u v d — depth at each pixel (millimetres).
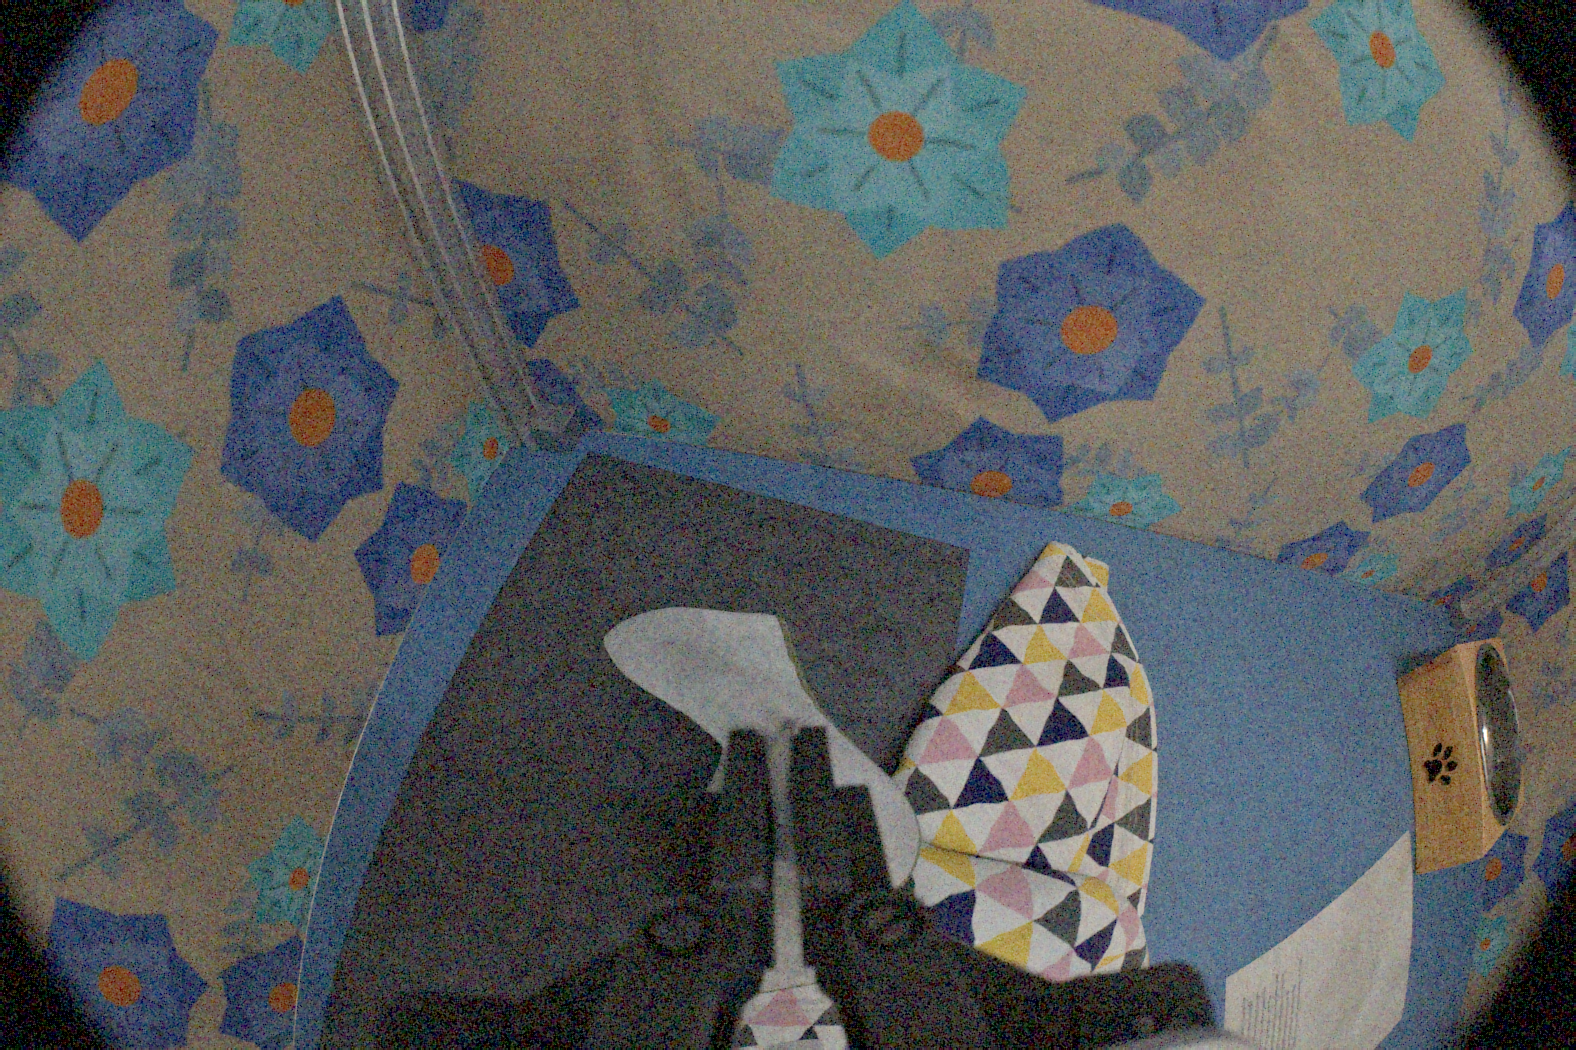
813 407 308
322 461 196
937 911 164
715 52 145
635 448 361
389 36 117
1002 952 147
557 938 182
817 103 159
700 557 306
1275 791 206
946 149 164
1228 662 262
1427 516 196
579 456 358
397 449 250
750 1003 162
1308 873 165
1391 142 62
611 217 220
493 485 343
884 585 296
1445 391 125
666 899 55
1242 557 308
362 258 186
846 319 249
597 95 164
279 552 174
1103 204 161
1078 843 187
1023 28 112
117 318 64
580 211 218
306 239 147
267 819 151
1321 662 252
